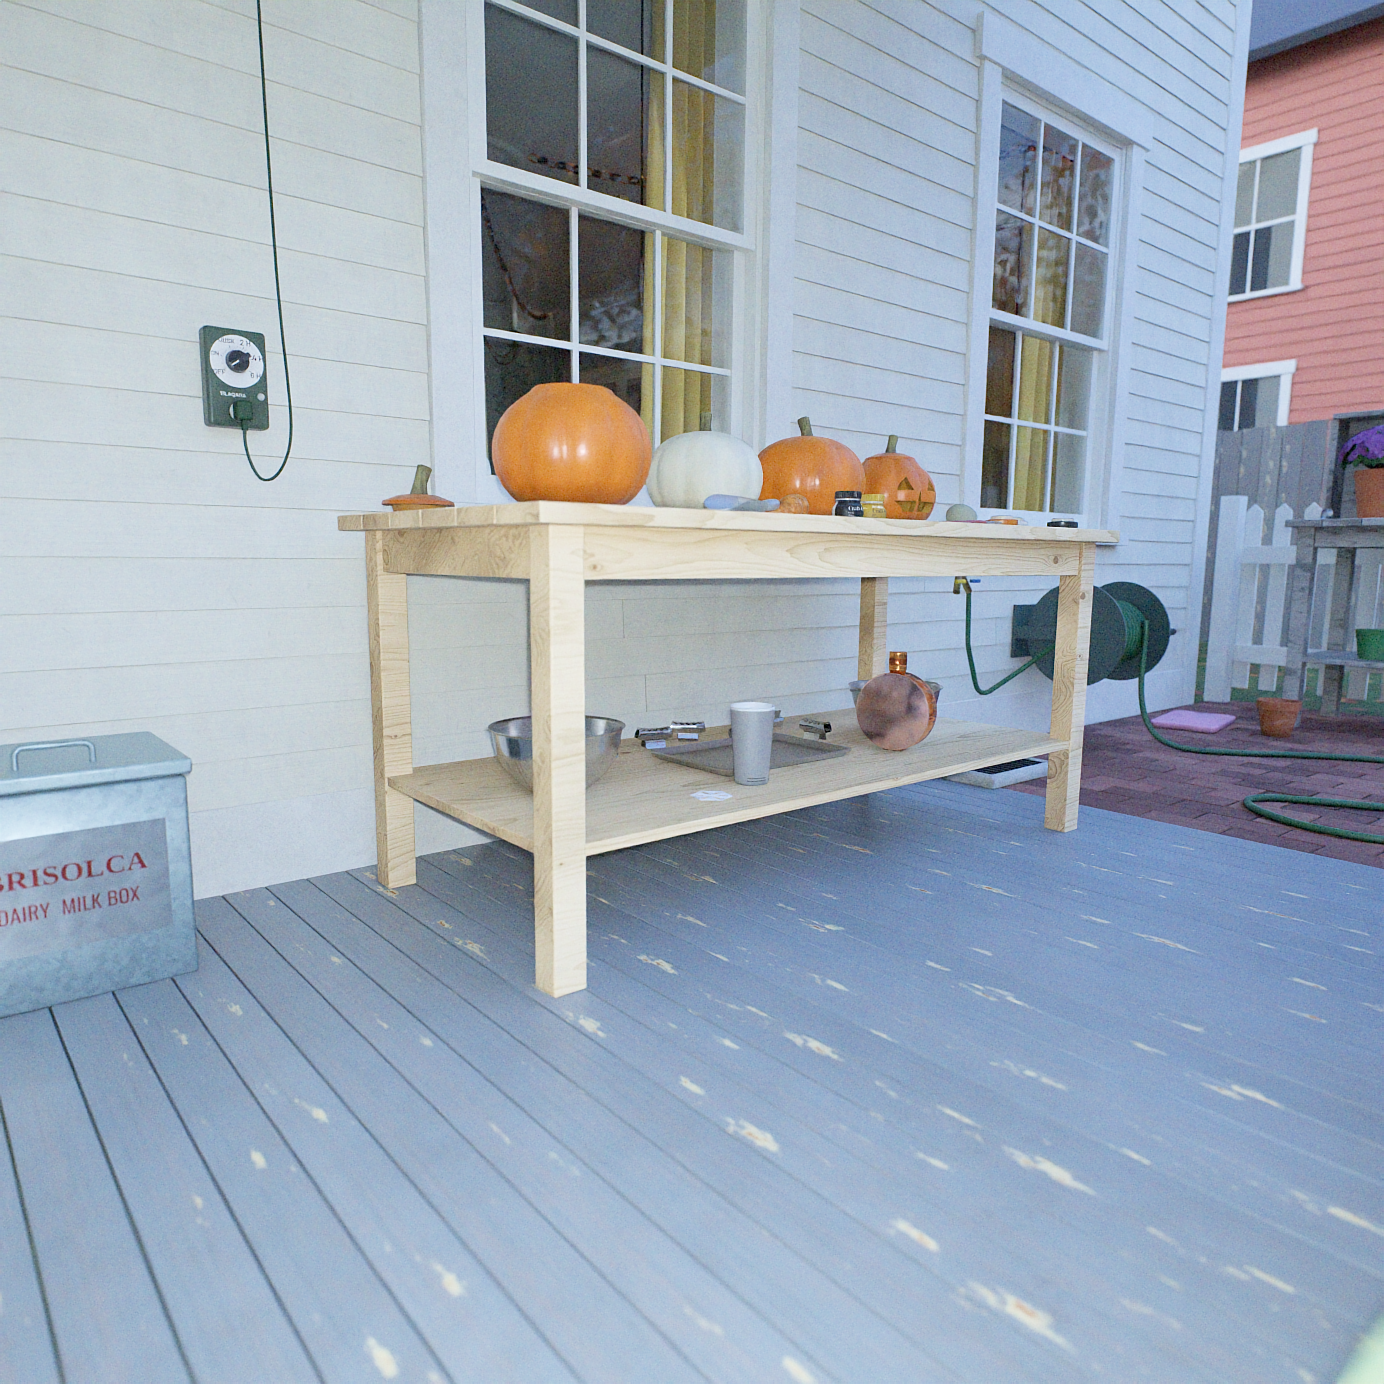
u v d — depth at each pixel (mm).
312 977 1583
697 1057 1344
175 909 1567
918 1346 857
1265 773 3207
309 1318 878
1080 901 1972
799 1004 1504
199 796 1922
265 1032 1400
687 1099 1237
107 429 1752
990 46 3164
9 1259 947
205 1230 990
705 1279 930
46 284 1673
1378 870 2188
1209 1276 940
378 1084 1266
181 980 1567
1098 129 3689
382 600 1921
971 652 3324
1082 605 2390
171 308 1795
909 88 2983
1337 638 4331
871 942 1751
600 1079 1283
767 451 2374
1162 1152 1136
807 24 2696
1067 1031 1427
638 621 2559
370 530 1900
